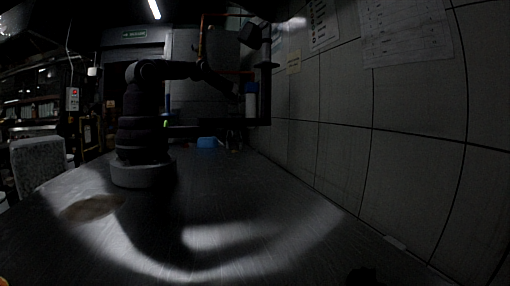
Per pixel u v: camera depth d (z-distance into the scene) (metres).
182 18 2.896
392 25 0.259
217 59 1.120
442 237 0.170
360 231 0.233
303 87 0.619
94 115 2.482
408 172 0.259
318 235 0.237
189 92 1.110
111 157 0.617
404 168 0.268
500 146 0.096
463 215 0.143
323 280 0.154
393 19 0.253
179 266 0.175
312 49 0.545
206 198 0.358
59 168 1.007
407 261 0.149
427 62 0.208
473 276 0.086
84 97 2.245
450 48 0.159
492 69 0.097
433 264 0.169
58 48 2.076
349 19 0.372
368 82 0.349
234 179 0.471
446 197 0.180
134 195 0.340
